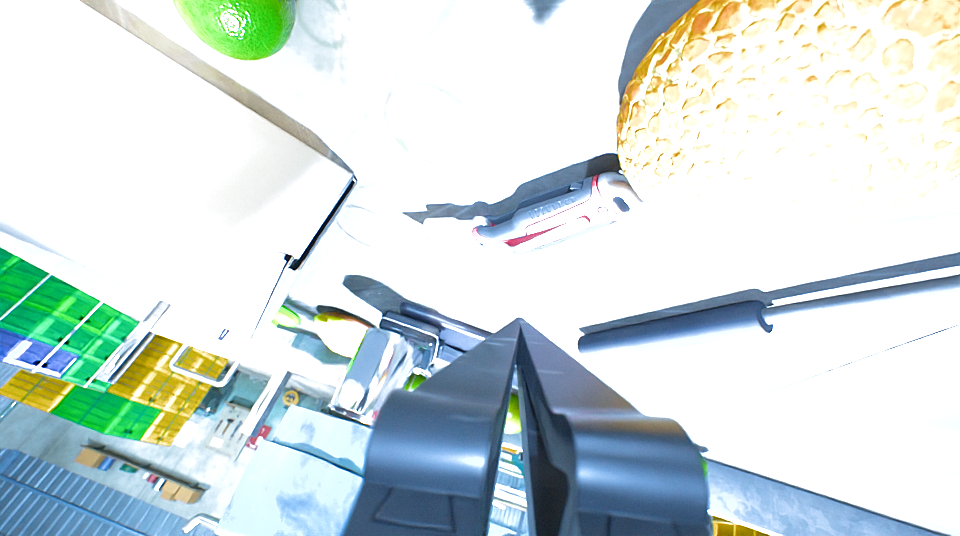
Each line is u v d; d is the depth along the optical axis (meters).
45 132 0.194
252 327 0.413
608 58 0.160
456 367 0.096
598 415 0.069
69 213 0.280
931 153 0.111
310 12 0.184
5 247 0.534
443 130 0.219
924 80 0.101
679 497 0.059
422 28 0.174
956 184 0.161
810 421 0.380
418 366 0.436
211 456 7.407
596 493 0.060
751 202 0.132
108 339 3.106
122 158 0.206
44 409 3.456
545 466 0.098
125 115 0.213
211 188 0.223
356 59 0.198
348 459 0.655
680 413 0.468
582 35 0.156
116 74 0.217
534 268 0.305
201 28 0.156
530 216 0.226
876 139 0.108
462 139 0.220
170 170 0.216
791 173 0.118
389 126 0.229
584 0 0.146
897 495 0.472
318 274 0.453
